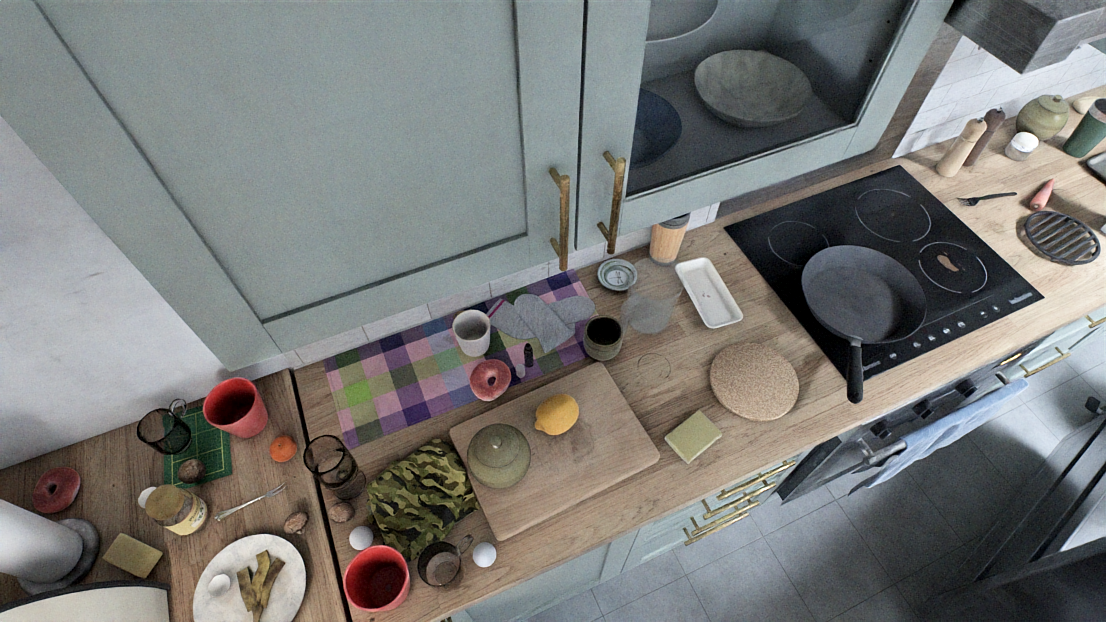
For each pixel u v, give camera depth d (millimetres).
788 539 2014
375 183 660
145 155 532
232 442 1256
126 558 1096
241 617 1061
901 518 2047
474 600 1083
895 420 1453
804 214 1595
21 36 421
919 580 1936
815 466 1569
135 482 1209
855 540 2009
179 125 524
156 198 559
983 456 2166
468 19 559
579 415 1260
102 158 510
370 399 1308
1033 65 763
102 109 481
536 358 1362
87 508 1179
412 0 524
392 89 582
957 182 1666
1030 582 1359
